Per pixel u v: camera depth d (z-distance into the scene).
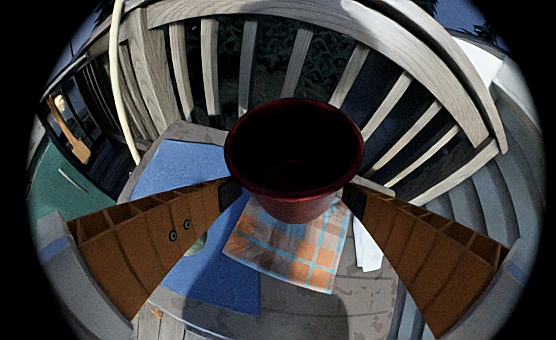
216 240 0.235
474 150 0.214
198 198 0.053
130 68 0.272
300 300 0.215
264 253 0.241
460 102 0.158
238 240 0.241
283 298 0.212
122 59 0.204
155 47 0.206
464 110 0.164
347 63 0.246
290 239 0.263
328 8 0.133
